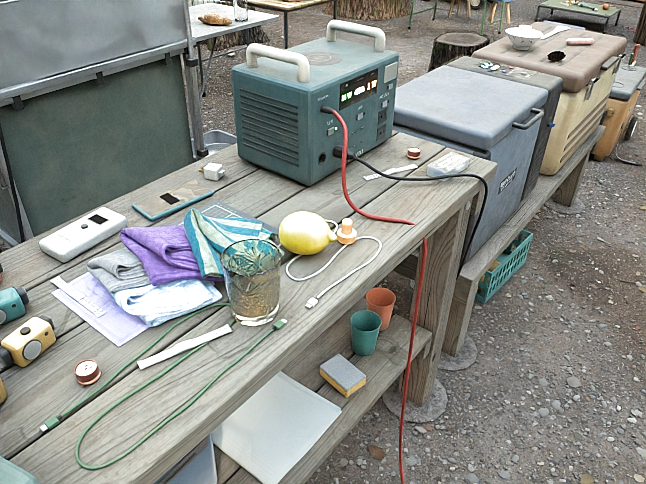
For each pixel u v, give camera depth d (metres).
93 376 0.699
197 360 0.744
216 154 1.268
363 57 1.168
